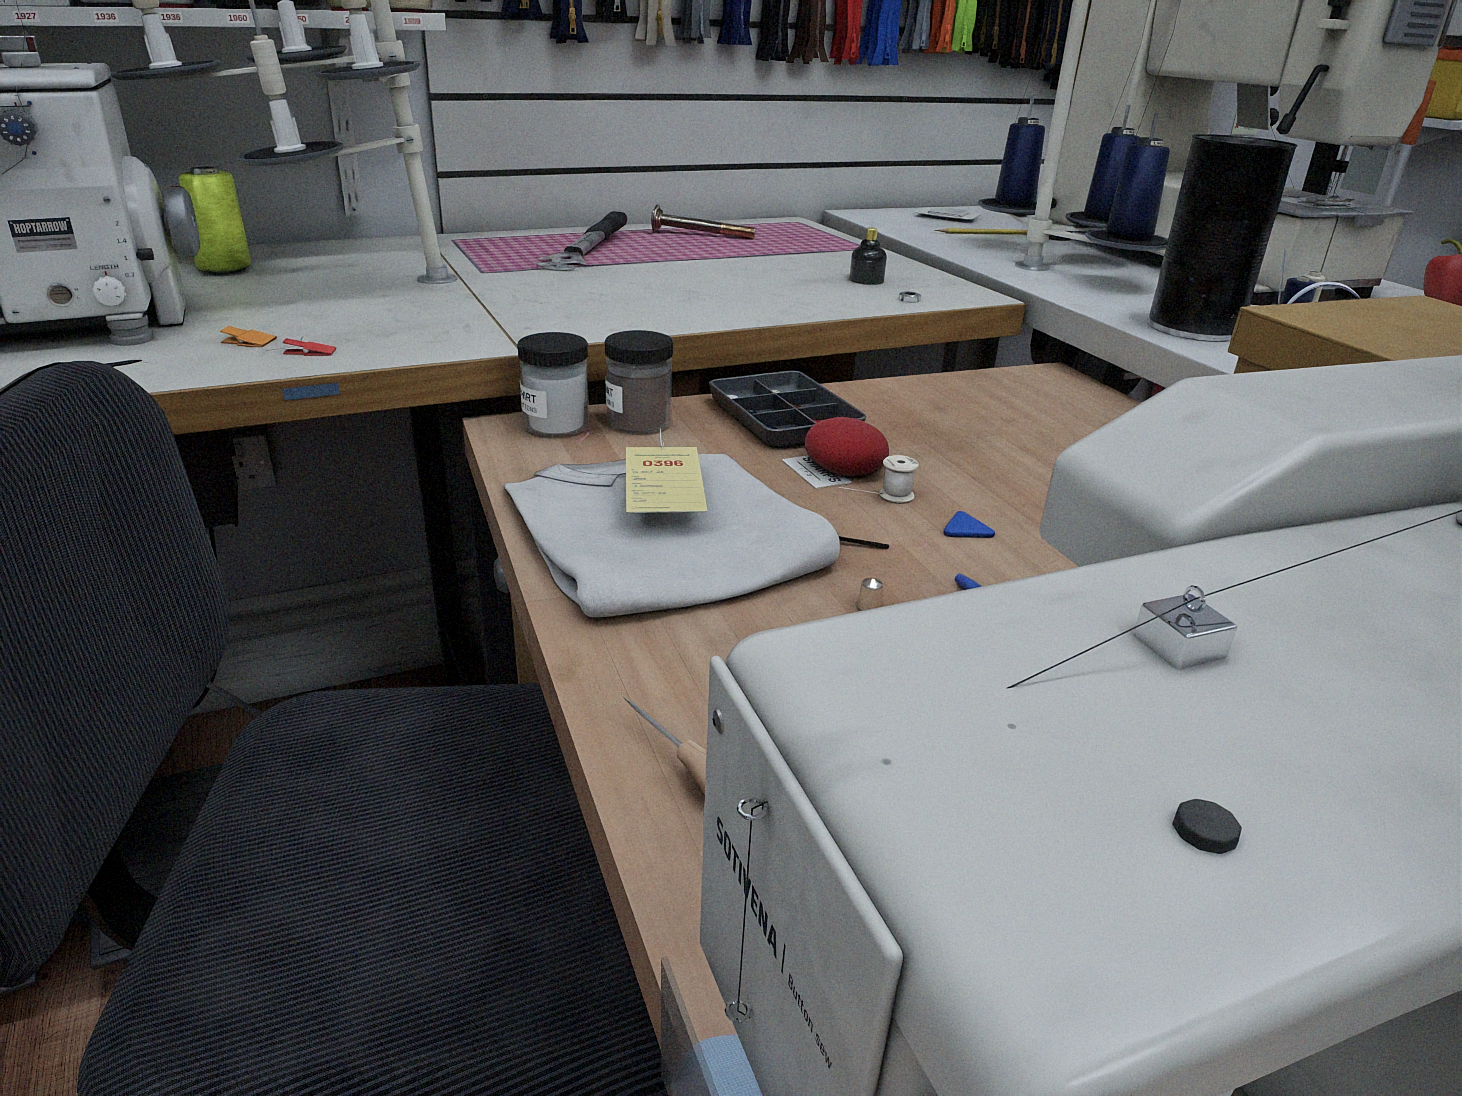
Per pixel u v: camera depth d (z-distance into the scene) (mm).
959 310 1138
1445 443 303
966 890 166
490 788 817
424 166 1384
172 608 752
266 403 850
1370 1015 160
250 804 783
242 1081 578
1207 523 281
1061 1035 142
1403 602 251
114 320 907
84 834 615
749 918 231
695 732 540
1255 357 652
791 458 877
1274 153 931
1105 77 1370
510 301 1098
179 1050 593
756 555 679
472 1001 636
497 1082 589
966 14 1549
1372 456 293
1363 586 258
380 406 893
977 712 209
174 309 967
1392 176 2058
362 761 838
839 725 205
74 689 625
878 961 163
